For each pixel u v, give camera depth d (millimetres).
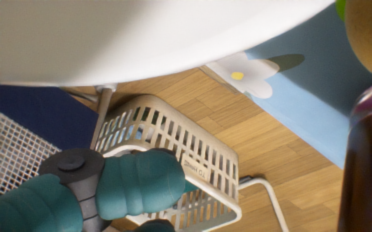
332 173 2054
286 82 387
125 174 136
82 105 1740
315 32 355
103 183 135
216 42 97
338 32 352
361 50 248
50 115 1665
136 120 1843
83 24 98
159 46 100
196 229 2074
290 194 2176
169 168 137
